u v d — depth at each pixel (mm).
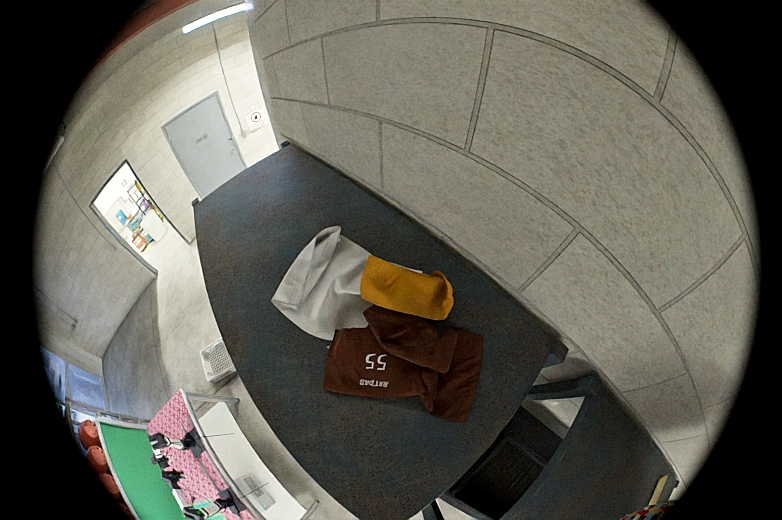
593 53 65
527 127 193
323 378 308
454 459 236
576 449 204
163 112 1128
